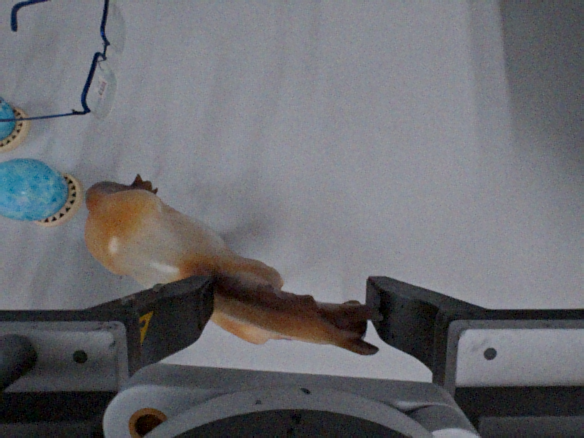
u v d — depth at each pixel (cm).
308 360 24.7
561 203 25.9
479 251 25.5
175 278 15.4
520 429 5.6
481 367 6.3
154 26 37.5
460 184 27.4
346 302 12.6
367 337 24.7
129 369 6.5
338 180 28.8
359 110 30.7
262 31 35.2
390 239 26.7
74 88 36.1
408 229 26.8
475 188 27.1
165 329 10.6
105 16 26.2
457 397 6.2
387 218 27.3
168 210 17.8
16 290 29.5
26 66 38.1
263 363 25.0
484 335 6.2
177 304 10.8
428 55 31.7
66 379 6.0
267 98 32.5
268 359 25.1
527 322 6.5
